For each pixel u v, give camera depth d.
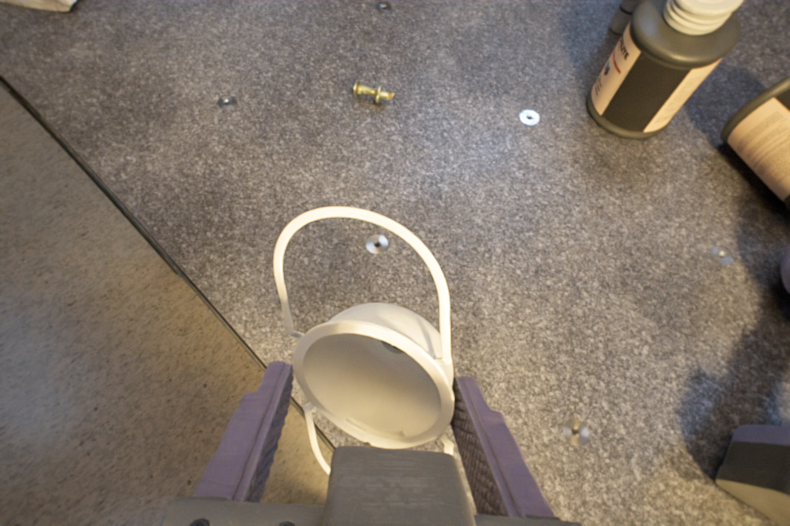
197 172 0.462
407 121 0.503
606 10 0.593
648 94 0.456
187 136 0.480
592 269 0.437
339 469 0.108
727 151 0.504
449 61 0.544
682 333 0.414
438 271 0.176
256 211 0.446
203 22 0.550
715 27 0.417
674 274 0.439
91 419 1.185
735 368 0.403
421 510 0.099
